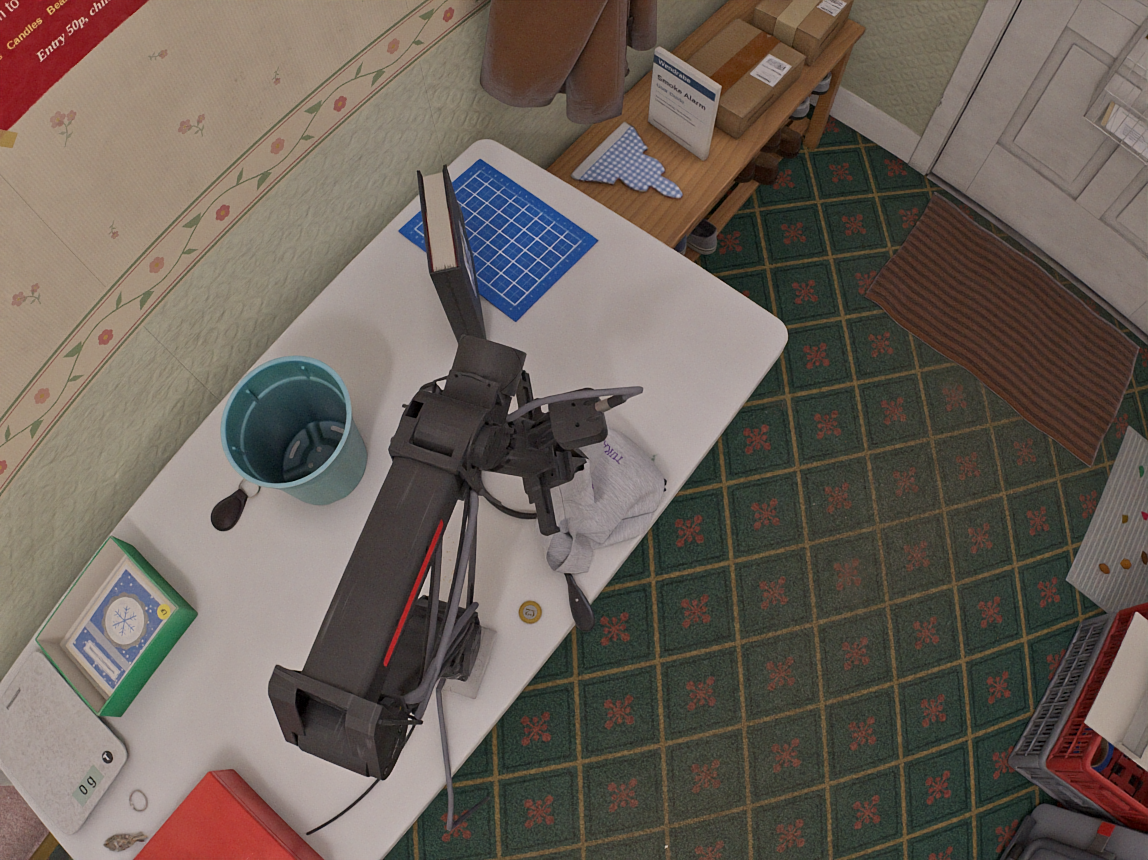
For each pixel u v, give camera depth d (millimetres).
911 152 2059
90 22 587
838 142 2124
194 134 797
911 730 1612
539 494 789
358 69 955
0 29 518
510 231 1162
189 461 1056
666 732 1629
